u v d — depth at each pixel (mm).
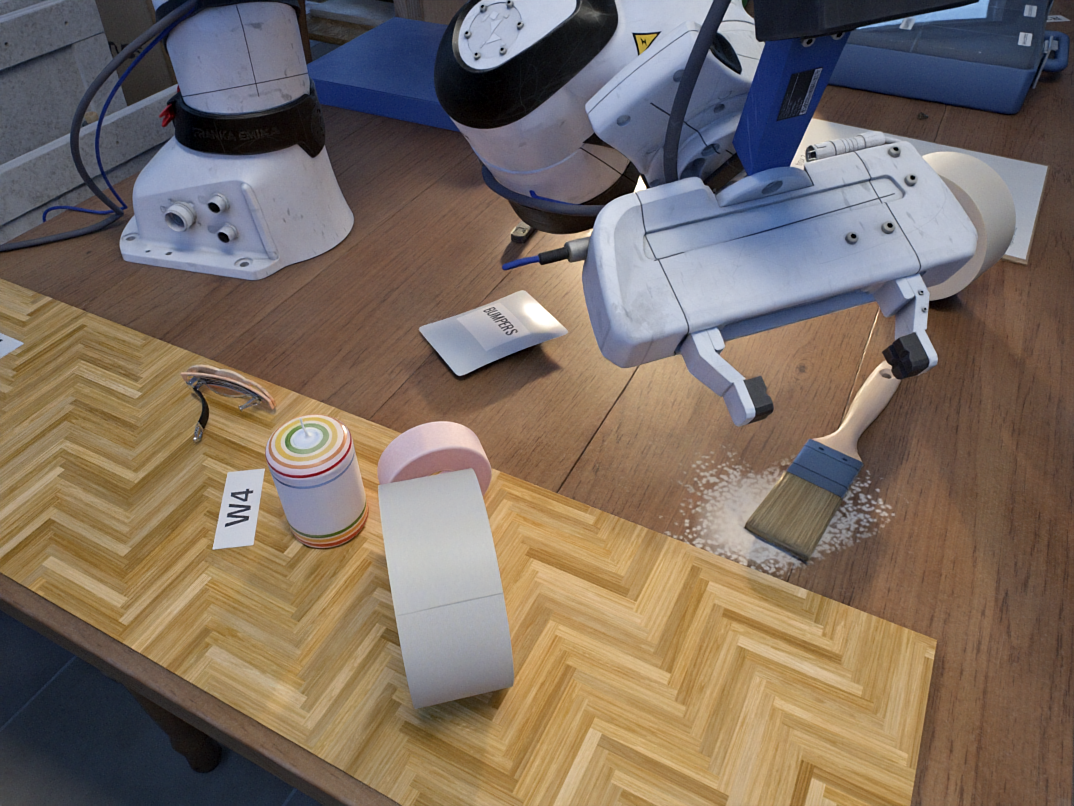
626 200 381
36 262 759
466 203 835
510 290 717
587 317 687
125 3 1544
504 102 430
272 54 650
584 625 463
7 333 674
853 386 618
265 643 457
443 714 425
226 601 478
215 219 727
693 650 451
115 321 688
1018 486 542
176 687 440
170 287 726
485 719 423
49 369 638
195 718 435
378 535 513
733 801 391
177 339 669
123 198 849
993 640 457
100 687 1249
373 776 401
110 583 488
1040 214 808
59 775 1150
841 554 502
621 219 379
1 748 1179
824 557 500
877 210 400
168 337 671
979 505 530
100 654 456
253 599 478
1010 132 949
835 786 396
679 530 517
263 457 565
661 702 429
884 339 661
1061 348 650
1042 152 910
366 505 516
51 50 1128
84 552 505
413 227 800
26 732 1197
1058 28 1216
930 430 582
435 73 459
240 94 656
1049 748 411
